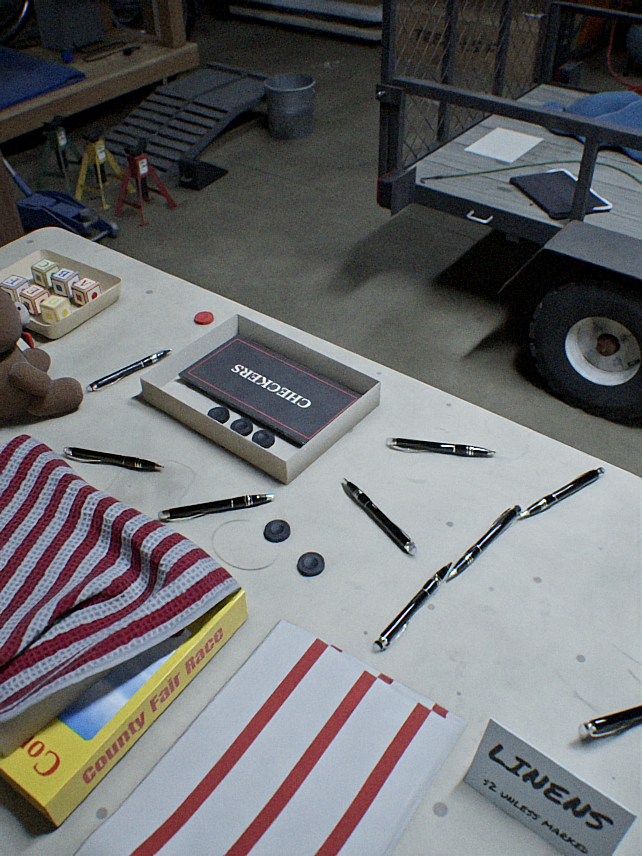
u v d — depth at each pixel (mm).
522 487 936
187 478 955
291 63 4471
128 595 743
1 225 2464
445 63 2360
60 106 3405
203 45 4776
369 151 3499
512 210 2159
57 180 3333
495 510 909
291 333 1179
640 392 1997
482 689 740
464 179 2311
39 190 3263
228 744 697
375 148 3524
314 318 2512
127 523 774
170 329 1191
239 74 3820
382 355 2360
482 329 2455
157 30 4027
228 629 771
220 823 645
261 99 3606
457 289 2630
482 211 2177
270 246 2864
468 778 669
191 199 3165
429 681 747
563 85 2912
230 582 755
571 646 773
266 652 767
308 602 818
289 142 3590
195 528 895
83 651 670
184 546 758
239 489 940
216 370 1090
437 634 786
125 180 2985
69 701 676
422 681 748
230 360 1106
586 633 783
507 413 2156
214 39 4870
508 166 2378
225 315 1217
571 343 2083
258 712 720
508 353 2360
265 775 675
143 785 671
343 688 735
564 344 2071
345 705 723
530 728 709
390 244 2863
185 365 1105
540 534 881
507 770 638
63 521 797
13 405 996
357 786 665
